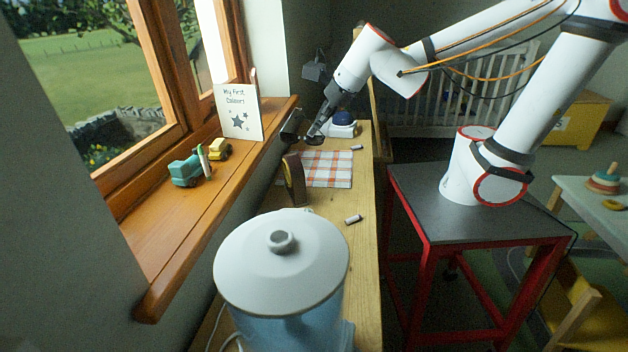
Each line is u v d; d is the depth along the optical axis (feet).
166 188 2.227
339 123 4.004
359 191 2.912
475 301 4.431
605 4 1.593
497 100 7.777
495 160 2.200
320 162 3.465
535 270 2.816
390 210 3.906
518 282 4.647
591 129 7.812
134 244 1.707
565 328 2.893
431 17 8.399
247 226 1.322
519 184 2.206
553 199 4.424
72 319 1.059
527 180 2.171
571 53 1.780
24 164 0.889
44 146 0.944
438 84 9.174
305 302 0.983
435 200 2.956
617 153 7.874
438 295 4.561
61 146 0.998
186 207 1.993
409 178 3.341
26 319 0.909
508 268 4.890
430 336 3.382
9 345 0.809
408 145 9.141
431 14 8.360
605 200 3.687
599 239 5.300
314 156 3.609
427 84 9.388
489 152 2.234
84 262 1.098
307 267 1.067
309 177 3.186
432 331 4.084
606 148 8.145
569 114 7.712
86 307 1.112
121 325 1.284
